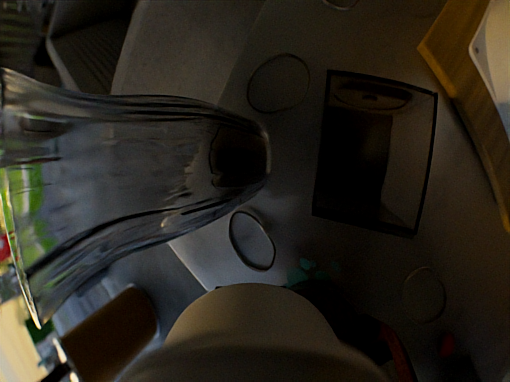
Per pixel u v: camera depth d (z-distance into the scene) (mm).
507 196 91
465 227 131
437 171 139
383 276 176
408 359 88
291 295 69
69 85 380
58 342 1031
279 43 179
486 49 77
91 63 439
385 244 171
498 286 110
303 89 179
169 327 1735
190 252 275
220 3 366
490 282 117
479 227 122
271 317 53
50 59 1850
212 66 478
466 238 131
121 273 1931
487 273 119
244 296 64
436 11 107
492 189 109
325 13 156
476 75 93
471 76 96
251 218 226
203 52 420
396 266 169
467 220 129
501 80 67
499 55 60
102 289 2272
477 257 125
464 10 82
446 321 148
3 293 3524
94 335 1240
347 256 189
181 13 307
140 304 1693
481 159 111
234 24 446
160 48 318
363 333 128
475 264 127
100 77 411
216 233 250
